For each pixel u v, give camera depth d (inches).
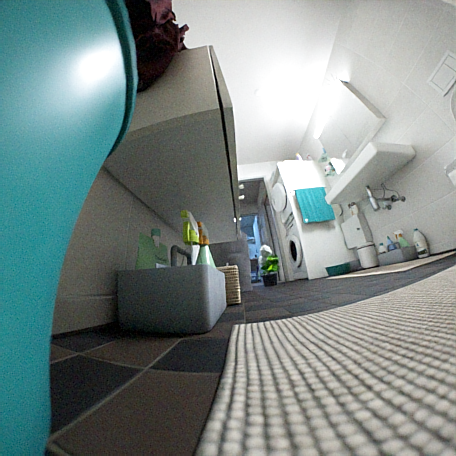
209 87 9.98
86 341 6.45
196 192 18.07
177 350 6.42
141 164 12.54
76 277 8.64
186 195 18.42
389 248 39.97
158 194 17.43
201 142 11.31
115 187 13.89
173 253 14.13
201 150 12.11
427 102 18.14
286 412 2.10
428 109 18.75
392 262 36.10
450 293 3.99
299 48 42.54
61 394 2.21
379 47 21.95
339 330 5.56
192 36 38.53
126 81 2.94
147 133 9.70
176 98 9.97
